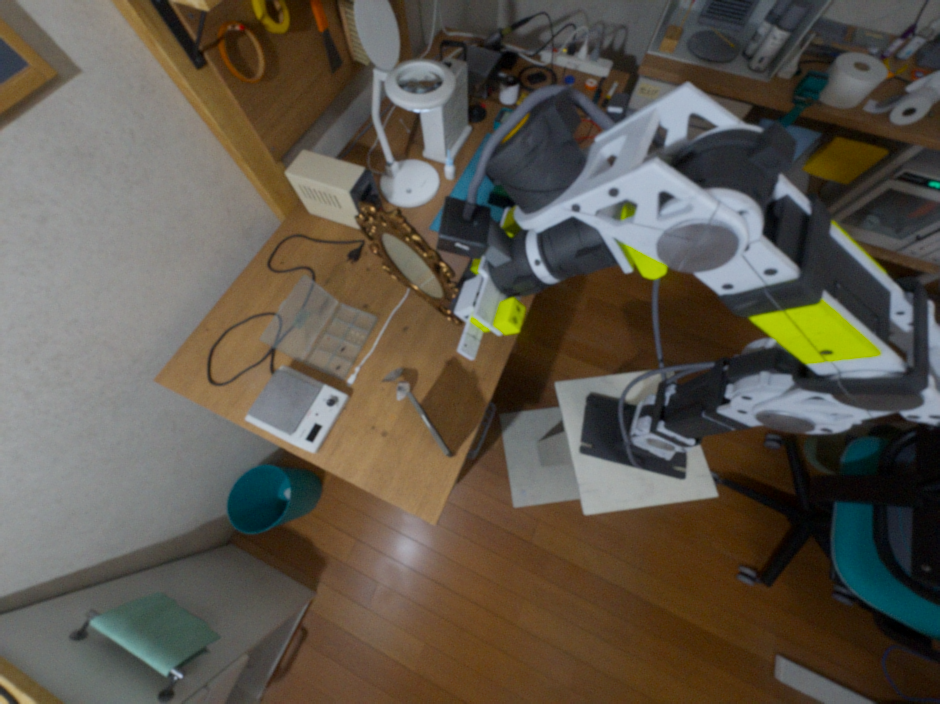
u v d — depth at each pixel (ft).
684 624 3.754
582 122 3.233
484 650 3.677
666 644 3.690
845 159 3.616
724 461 4.386
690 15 3.977
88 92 1.604
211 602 2.973
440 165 3.032
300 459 4.417
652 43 3.777
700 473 2.080
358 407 2.227
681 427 1.400
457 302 1.167
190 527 3.387
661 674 3.596
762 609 3.802
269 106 2.287
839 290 0.658
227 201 2.437
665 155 0.722
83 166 1.685
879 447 3.015
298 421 2.035
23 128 1.468
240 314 2.485
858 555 2.710
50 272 1.723
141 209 1.977
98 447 2.272
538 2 4.986
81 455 2.193
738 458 4.399
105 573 2.694
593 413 2.186
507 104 3.333
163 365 2.470
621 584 3.895
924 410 0.740
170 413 2.677
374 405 2.231
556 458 3.520
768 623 3.755
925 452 2.387
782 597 3.843
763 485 4.278
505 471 4.352
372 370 2.321
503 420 4.553
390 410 2.219
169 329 2.408
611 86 3.428
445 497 2.024
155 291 2.223
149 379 2.414
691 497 2.030
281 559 4.006
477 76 3.171
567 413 2.220
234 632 2.767
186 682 2.188
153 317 2.275
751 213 0.551
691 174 0.611
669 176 0.541
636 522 4.130
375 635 3.730
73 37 1.498
